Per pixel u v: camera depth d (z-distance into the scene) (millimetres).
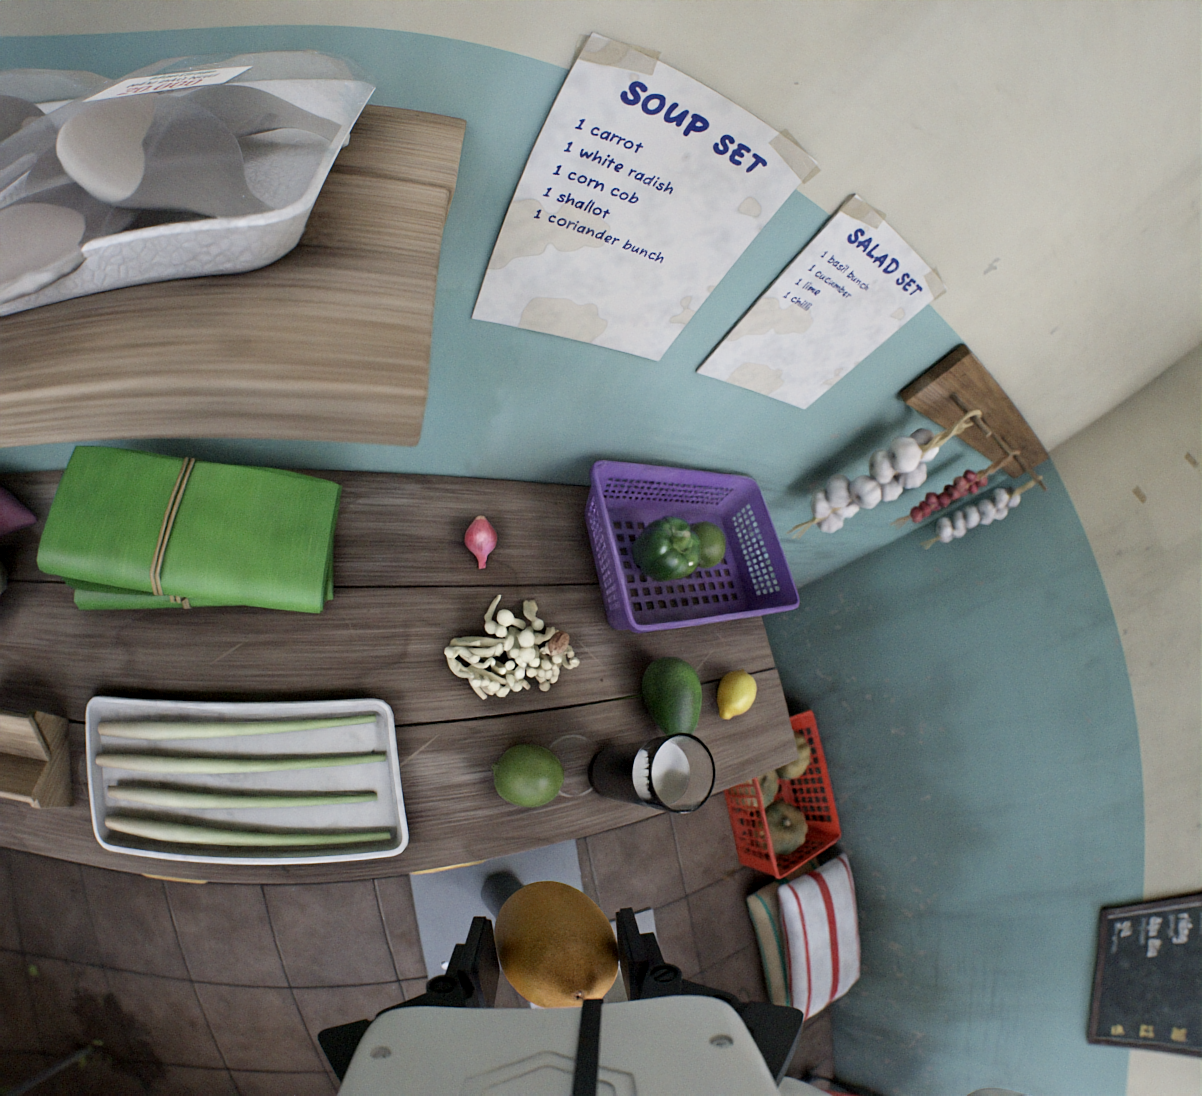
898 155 223
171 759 262
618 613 513
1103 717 646
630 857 1178
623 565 600
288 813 311
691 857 1257
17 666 186
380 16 104
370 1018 661
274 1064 442
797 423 580
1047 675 811
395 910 848
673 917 1140
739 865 1313
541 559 551
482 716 444
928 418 612
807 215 286
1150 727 514
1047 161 179
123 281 57
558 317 354
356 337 92
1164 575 528
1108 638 665
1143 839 438
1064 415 648
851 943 1060
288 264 90
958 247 304
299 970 649
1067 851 636
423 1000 95
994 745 920
